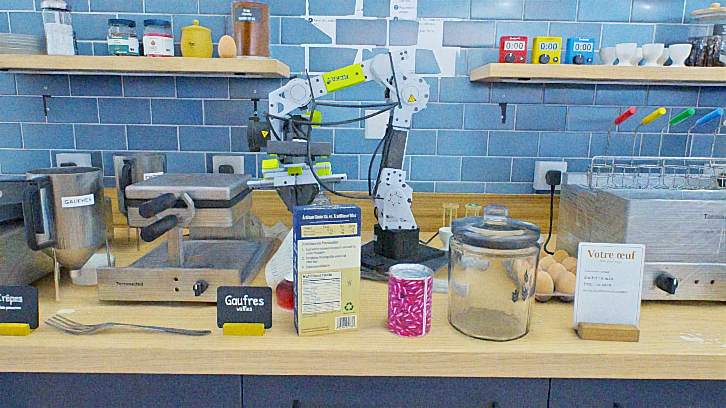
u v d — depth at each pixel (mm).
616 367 759
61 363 749
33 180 826
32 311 780
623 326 796
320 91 1011
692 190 1012
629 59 1242
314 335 793
